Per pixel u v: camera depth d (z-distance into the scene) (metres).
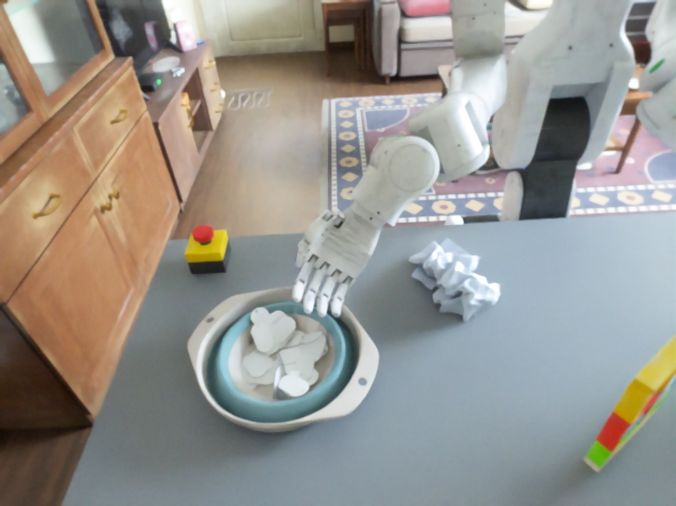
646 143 2.716
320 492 0.572
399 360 0.713
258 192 2.550
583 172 2.516
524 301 0.791
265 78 3.869
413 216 2.295
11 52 1.265
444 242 0.894
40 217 1.263
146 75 2.452
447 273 0.789
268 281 0.862
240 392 0.649
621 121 2.940
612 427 0.520
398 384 0.681
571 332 0.737
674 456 0.582
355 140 2.935
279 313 0.759
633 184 2.405
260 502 0.566
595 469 0.572
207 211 2.437
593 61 0.845
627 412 0.493
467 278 0.775
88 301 1.477
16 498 1.364
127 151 1.789
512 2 3.572
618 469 0.574
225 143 3.014
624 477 0.566
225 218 2.380
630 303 0.776
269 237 0.962
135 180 1.848
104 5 2.056
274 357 0.726
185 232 2.308
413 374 0.693
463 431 0.622
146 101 2.278
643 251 0.870
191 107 2.769
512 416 0.634
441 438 0.616
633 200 2.300
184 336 0.772
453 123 0.585
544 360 0.700
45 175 1.293
